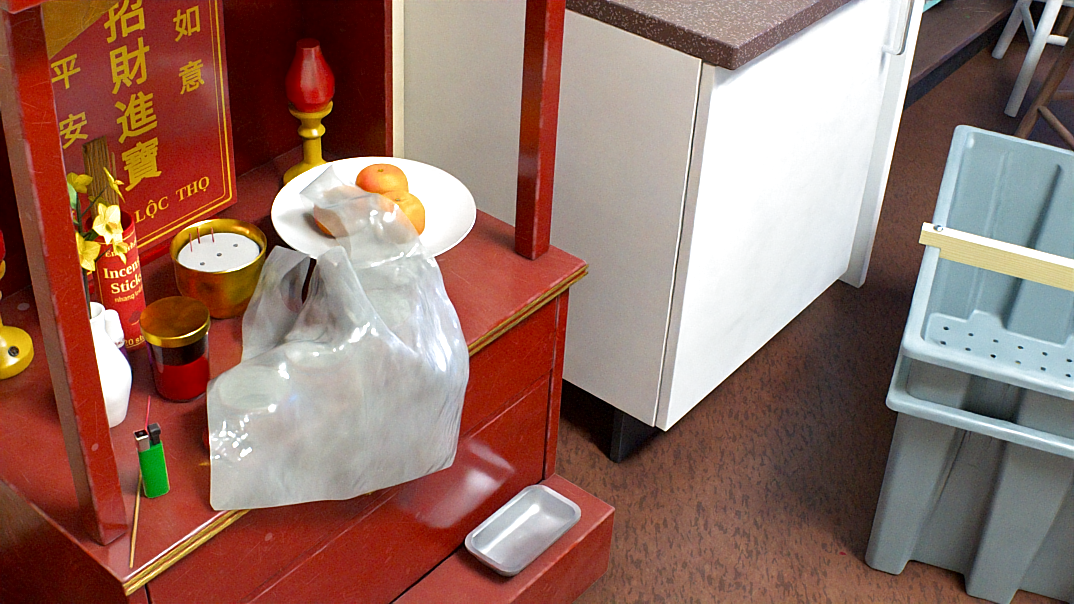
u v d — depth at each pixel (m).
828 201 2.067
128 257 1.382
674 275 1.785
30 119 0.964
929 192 2.688
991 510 1.728
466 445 1.616
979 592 1.815
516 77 1.804
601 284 1.875
